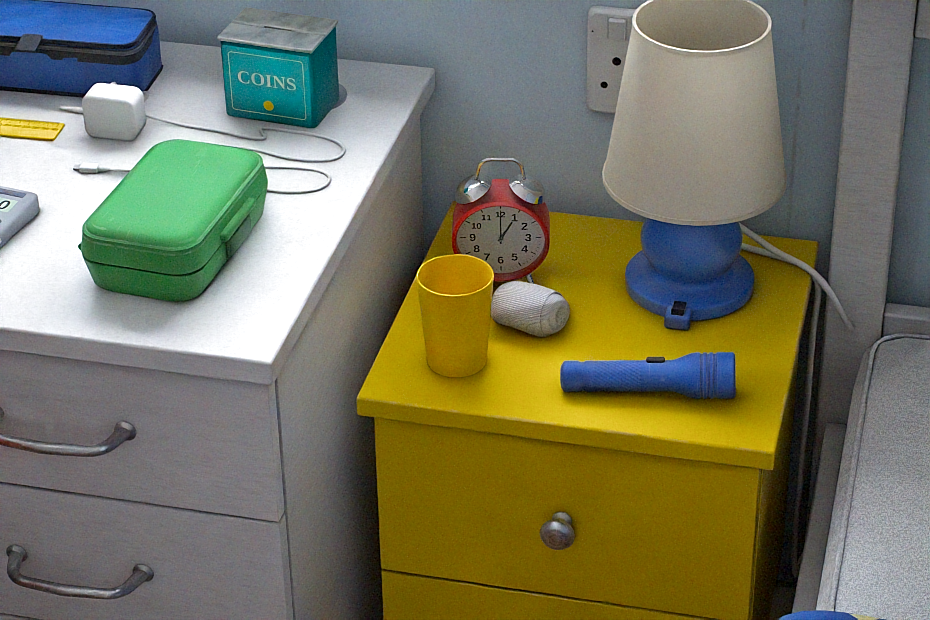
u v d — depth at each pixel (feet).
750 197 6.907
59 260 6.591
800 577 7.128
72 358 6.289
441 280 6.984
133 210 6.415
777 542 8.003
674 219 6.900
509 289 7.124
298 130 7.222
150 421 6.434
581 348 7.085
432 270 6.948
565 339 7.129
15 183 6.982
